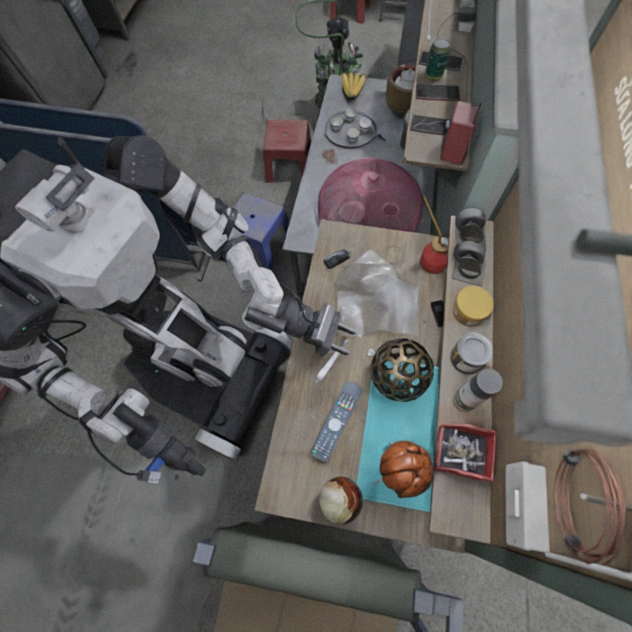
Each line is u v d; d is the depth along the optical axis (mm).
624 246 236
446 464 830
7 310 746
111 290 890
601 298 232
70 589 1612
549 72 315
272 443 1020
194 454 1038
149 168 914
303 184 1877
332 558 931
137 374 1802
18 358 885
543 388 212
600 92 636
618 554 406
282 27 3148
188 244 2226
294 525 1692
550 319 227
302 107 2761
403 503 954
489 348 885
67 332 2081
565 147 282
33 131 1451
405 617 879
